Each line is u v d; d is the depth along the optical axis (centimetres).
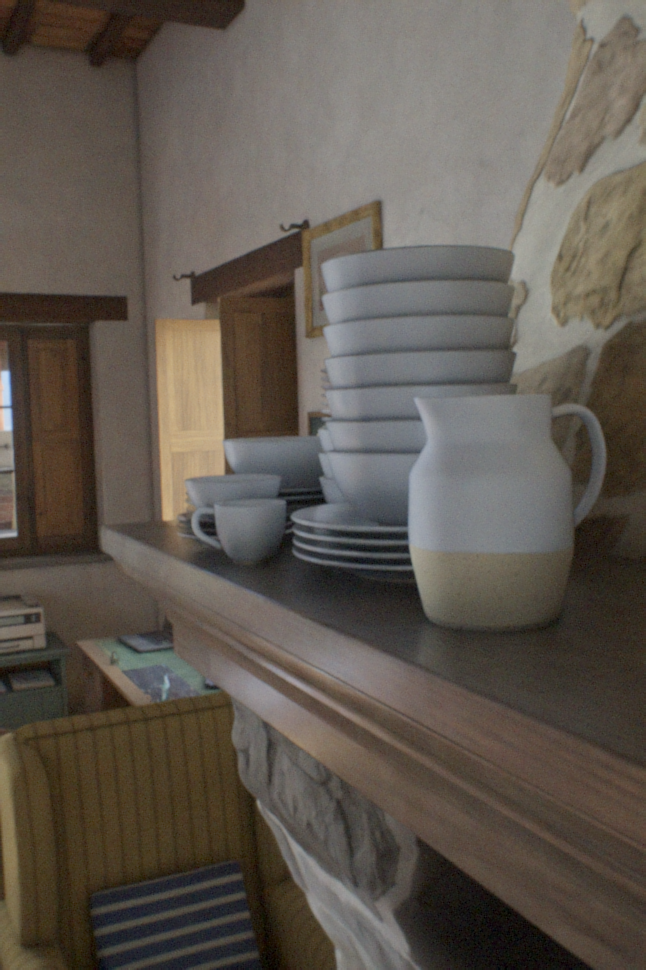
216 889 236.7
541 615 53.8
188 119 470.7
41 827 217.3
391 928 81.3
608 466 81.4
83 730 237.8
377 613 59.0
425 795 59.6
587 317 87.4
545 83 229.6
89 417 568.0
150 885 233.2
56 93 530.6
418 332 66.0
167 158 505.3
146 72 531.3
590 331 87.1
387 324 66.3
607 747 35.3
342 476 70.8
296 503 100.1
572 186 93.2
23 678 515.6
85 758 236.3
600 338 85.9
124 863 236.9
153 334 548.3
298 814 95.1
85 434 563.7
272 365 377.6
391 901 79.3
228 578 72.8
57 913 222.3
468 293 66.3
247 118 401.4
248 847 252.2
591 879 45.0
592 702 40.4
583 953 46.7
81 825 233.3
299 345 366.8
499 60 245.2
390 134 296.5
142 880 238.9
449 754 47.3
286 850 110.8
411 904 79.0
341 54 322.6
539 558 52.6
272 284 407.1
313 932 225.9
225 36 419.0
